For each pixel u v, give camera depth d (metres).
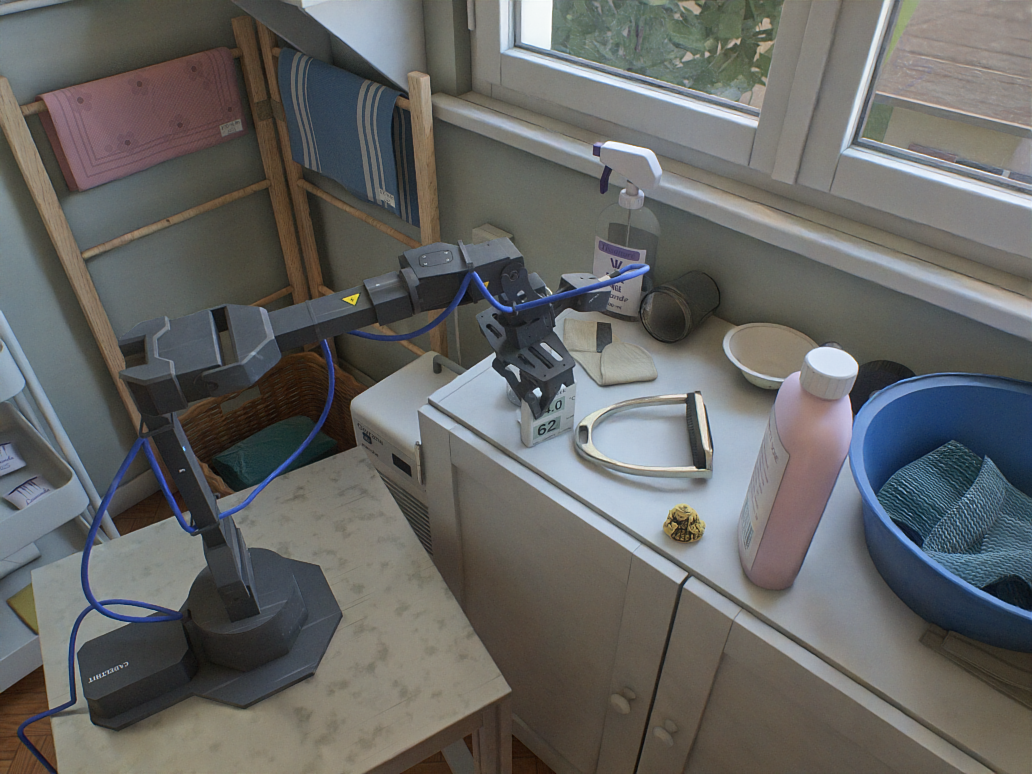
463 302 0.765
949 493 0.843
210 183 1.651
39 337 1.523
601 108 1.145
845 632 0.758
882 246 0.947
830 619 0.769
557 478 0.912
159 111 1.446
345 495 1.149
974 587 0.664
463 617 0.992
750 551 0.781
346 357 2.109
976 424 0.883
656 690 0.969
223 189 1.681
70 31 1.329
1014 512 0.825
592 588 0.951
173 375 0.663
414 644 0.963
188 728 0.882
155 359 0.676
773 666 0.769
